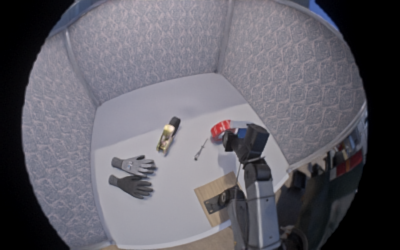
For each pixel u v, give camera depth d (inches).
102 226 10.23
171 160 21.10
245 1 12.31
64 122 11.02
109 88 26.59
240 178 19.63
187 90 32.57
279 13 8.06
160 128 24.89
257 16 13.49
